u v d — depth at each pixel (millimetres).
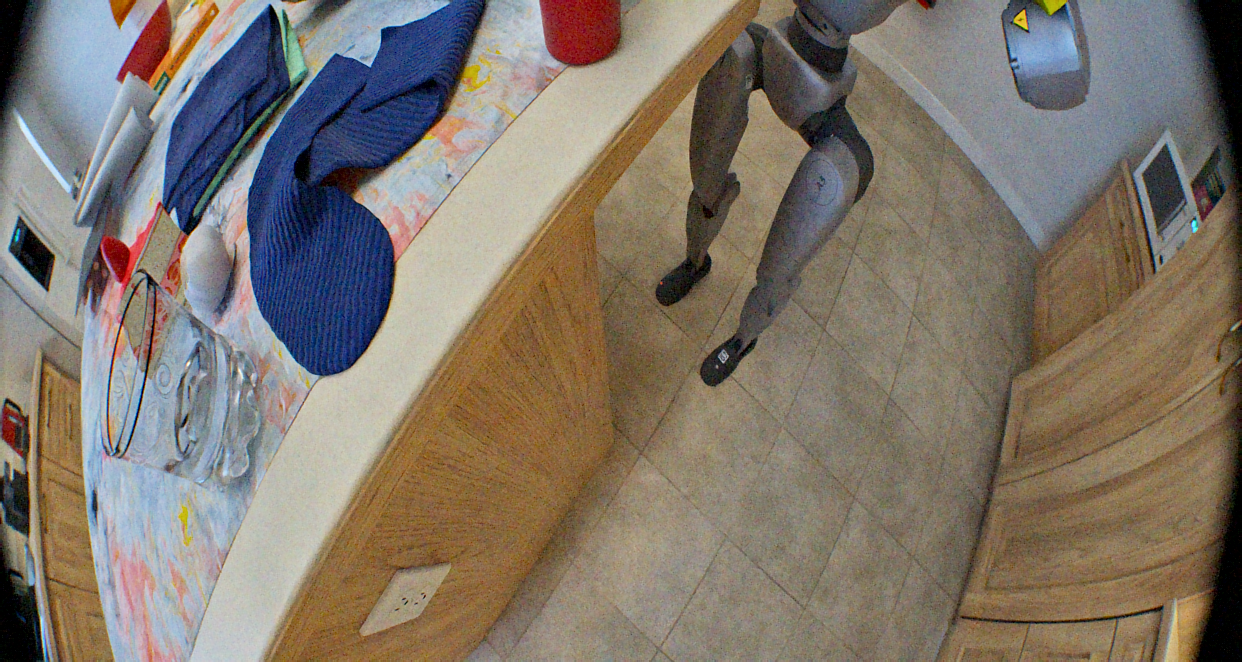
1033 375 835
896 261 1226
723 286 1203
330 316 185
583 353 428
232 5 400
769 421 1073
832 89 449
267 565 146
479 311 195
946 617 837
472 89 237
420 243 202
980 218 1300
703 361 1132
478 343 206
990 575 704
